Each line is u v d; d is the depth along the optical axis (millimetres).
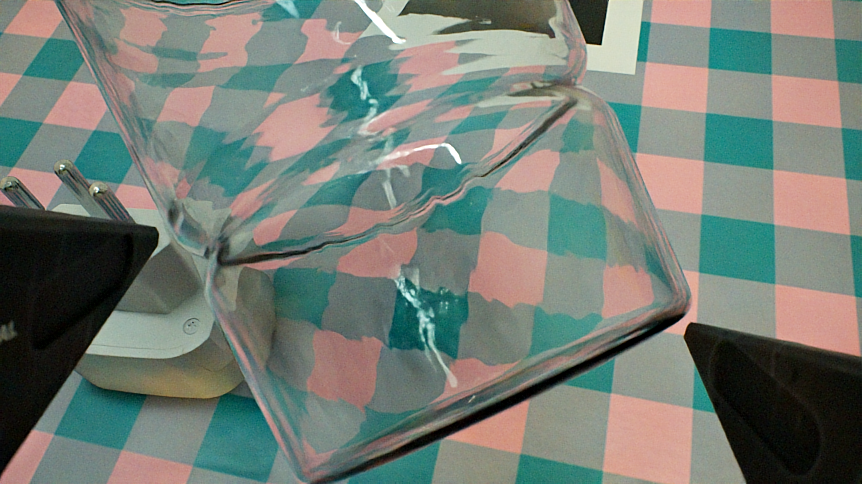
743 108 223
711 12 247
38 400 72
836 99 222
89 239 78
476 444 174
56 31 268
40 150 237
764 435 84
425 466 172
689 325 107
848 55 232
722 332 97
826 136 215
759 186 208
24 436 70
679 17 247
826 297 188
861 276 190
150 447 180
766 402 85
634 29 245
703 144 217
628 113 226
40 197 226
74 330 78
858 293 188
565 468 170
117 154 233
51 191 227
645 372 181
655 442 171
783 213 202
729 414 91
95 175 229
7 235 60
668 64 236
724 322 186
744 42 238
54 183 229
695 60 236
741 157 214
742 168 211
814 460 74
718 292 191
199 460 178
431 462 173
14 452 69
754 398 87
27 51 264
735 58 235
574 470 169
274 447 178
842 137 215
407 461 173
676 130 221
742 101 225
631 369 181
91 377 181
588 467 169
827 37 236
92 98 248
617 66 237
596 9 252
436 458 173
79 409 187
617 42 243
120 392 189
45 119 244
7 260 61
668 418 174
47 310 72
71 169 144
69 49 263
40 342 72
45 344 72
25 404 69
